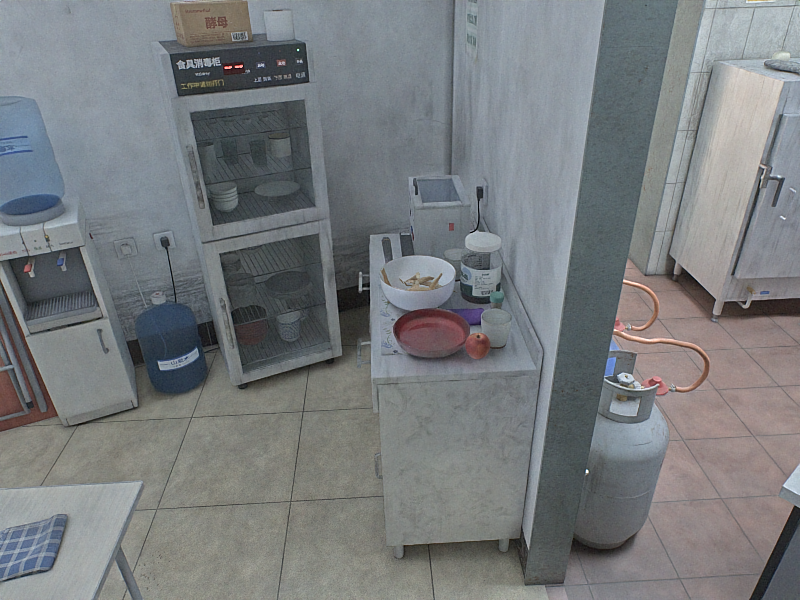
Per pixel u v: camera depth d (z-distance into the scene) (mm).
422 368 1557
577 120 1190
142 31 2305
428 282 1852
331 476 2274
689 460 2295
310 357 2775
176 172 2603
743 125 2743
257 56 2069
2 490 1334
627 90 1085
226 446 2431
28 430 2548
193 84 2023
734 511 2082
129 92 2382
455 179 2125
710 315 3196
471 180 2542
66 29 2199
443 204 1914
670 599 1806
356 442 2430
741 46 2949
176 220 2700
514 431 1652
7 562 1163
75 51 2242
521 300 1738
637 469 1719
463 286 1833
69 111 2324
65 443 2472
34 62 2204
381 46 2735
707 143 3046
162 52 1984
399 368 1560
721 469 2251
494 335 1592
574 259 1262
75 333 2349
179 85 2006
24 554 1176
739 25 2898
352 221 3095
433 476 1729
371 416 2566
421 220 1935
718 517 2062
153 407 2658
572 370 1419
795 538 1102
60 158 2385
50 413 2601
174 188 2631
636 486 1758
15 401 2526
